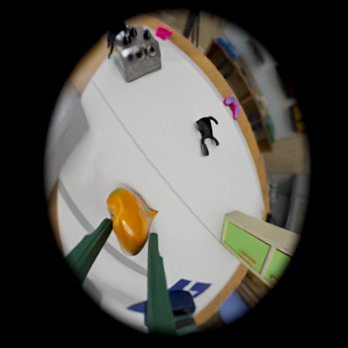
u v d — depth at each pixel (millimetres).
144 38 68
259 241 88
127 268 114
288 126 578
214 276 193
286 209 950
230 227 163
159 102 133
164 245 139
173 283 146
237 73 789
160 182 137
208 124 156
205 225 167
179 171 147
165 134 138
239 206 208
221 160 178
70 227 75
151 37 75
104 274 94
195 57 160
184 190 150
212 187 170
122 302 98
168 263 141
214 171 172
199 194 160
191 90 153
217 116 175
